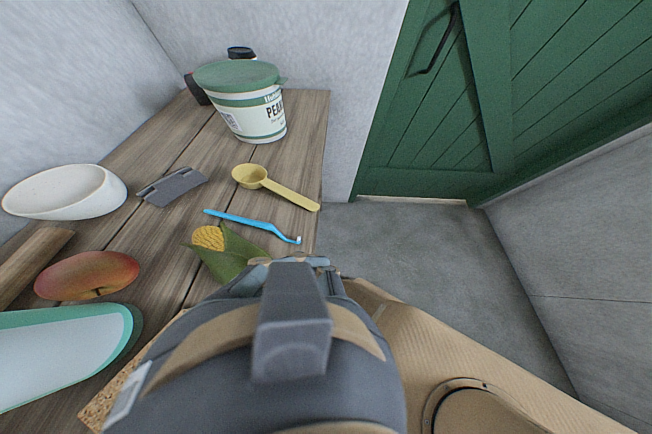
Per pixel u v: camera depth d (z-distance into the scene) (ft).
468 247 3.588
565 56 1.568
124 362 0.589
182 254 0.794
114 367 0.582
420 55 1.614
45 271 0.546
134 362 0.519
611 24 1.371
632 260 2.065
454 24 1.414
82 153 1.072
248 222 0.825
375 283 3.189
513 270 3.341
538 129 2.280
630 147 2.144
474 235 3.739
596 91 1.824
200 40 1.431
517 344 2.717
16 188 0.787
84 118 1.068
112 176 0.856
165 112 1.452
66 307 0.523
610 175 2.280
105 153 1.180
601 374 2.221
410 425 0.586
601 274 2.287
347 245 3.587
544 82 1.770
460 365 0.671
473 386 0.631
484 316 2.920
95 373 0.534
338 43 1.405
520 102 1.968
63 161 0.999
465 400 0.567
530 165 2.910
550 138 2.402
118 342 0.554
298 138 1.275
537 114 2.091
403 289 3.137
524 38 1.471
